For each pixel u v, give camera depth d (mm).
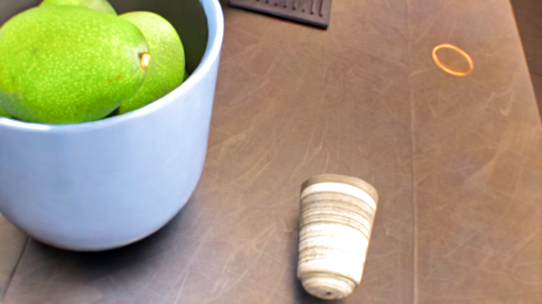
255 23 528
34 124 214
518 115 515
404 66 528
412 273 386
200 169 340
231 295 352
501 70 555
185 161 295
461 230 417
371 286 374
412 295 375
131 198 279
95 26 194
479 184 450
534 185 461
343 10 568
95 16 199
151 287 346
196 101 260
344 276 331
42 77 197
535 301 388
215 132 434
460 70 541
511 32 605
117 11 346
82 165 239
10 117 281
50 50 194
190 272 357
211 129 436
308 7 550
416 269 389
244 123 446
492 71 551
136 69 198
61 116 210
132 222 302
